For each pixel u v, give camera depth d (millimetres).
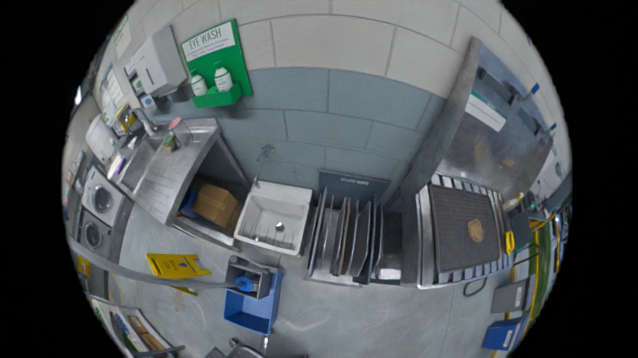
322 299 1087
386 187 983
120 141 883
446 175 727
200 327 821
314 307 1051
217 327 865
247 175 1256
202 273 1033
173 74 405
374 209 935
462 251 504
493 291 793
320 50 416
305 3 270
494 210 597
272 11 294
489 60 183
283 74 514
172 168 647
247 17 305
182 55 390
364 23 304
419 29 258
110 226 886
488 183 660
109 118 500
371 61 414
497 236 496
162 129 852
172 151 713
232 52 417
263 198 1224
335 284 1054
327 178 1030
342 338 895
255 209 1314
